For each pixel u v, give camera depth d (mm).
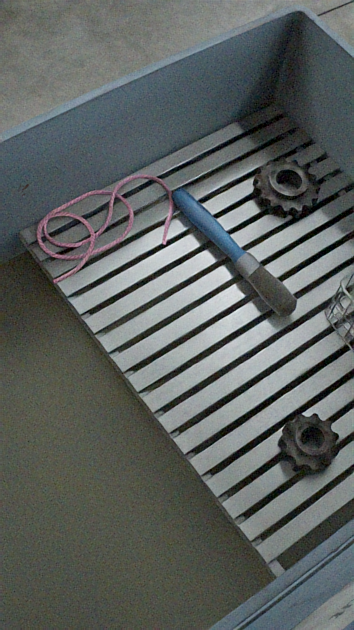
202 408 917
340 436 917
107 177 1042
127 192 1051
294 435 888
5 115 2075
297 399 934
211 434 903
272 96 1142
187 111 1035
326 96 1053
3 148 861
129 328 956
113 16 2294
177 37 2275
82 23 2268
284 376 946
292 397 935
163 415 908
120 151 1012
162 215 1037
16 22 2247
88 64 2190
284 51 1063
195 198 1055
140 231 1024
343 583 464
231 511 864
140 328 957
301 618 447
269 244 1032
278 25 1002
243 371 944
